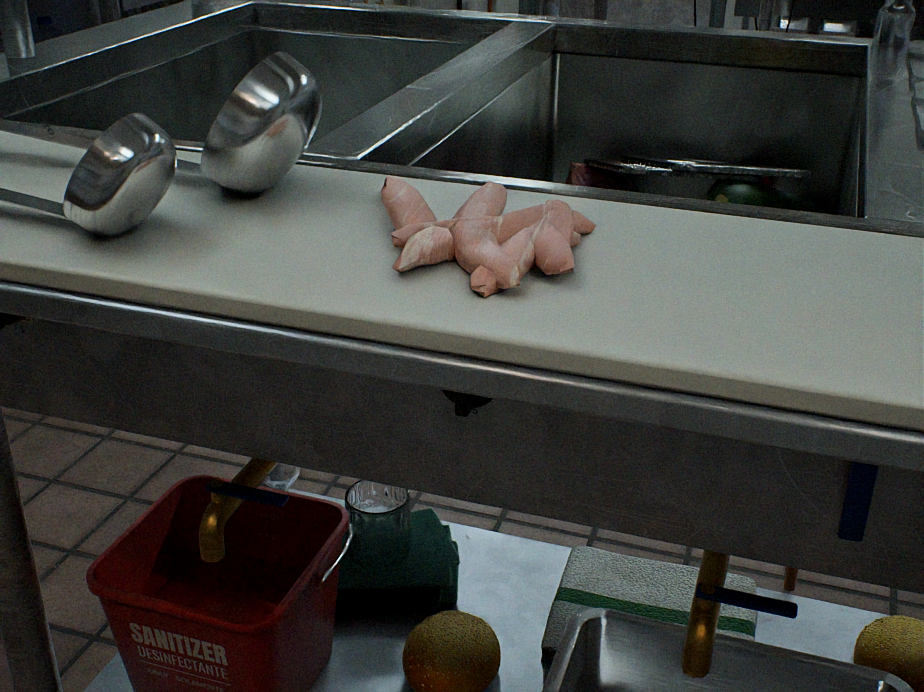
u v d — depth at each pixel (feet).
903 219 1.943
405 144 2.482
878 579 2.134
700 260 1.762
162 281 1.662
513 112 3.312
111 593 3.393
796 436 1.407
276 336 1.611
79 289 1.712
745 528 2.182
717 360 1.446
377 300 1.607
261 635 3.327
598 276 1.698
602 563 4.362
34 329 2.577
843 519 2.014
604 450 2.209
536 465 2.280
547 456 2.261
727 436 1.440
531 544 4.619
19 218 1.901
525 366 1.512
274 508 3.916
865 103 2.730
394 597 4.222
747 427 1.425
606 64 3.648
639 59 3.608
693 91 3.594
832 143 3.524
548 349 1.486
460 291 1.640
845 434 1.384
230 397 2.472
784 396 1.403
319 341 1.591
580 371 1.484
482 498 2.364
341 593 4.171
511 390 1.518
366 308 1.581
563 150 3.828
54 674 3.443
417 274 1.697
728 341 1.497
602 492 2.256
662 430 2.146
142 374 2.528
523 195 2.044
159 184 1.782
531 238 1.730
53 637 5.185
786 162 3.597
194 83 3.671
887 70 3.038
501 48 3.252
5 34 3.018
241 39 3.919
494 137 3.159
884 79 2.937
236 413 2.487
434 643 3.816
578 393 1.485
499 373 1.513
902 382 1.396
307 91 1.919
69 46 3.203
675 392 1.456
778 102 3.522
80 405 2.638
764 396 1.412
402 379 1.570
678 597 4.198
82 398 2.625
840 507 2.093
